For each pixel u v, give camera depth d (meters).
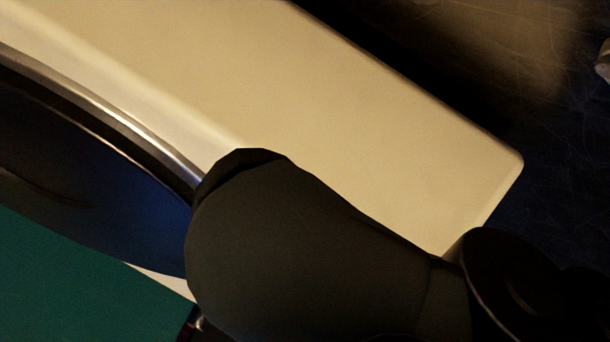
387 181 0.373
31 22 0.340
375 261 0.095
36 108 0.371
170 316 0.770
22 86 0.366
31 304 0.737
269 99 0.362
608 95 0.361
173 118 0.354
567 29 0.338
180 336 3.809
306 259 0.093
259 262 0.092
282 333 0.095
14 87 0.366
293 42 0.369
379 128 0.375
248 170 0.099
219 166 0.101
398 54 0.399
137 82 0.348
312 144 0.365
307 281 0.093
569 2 0.326
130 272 0.764
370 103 0.375
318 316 0.094
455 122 0.386
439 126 0.384
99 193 0.432
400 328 0.096
